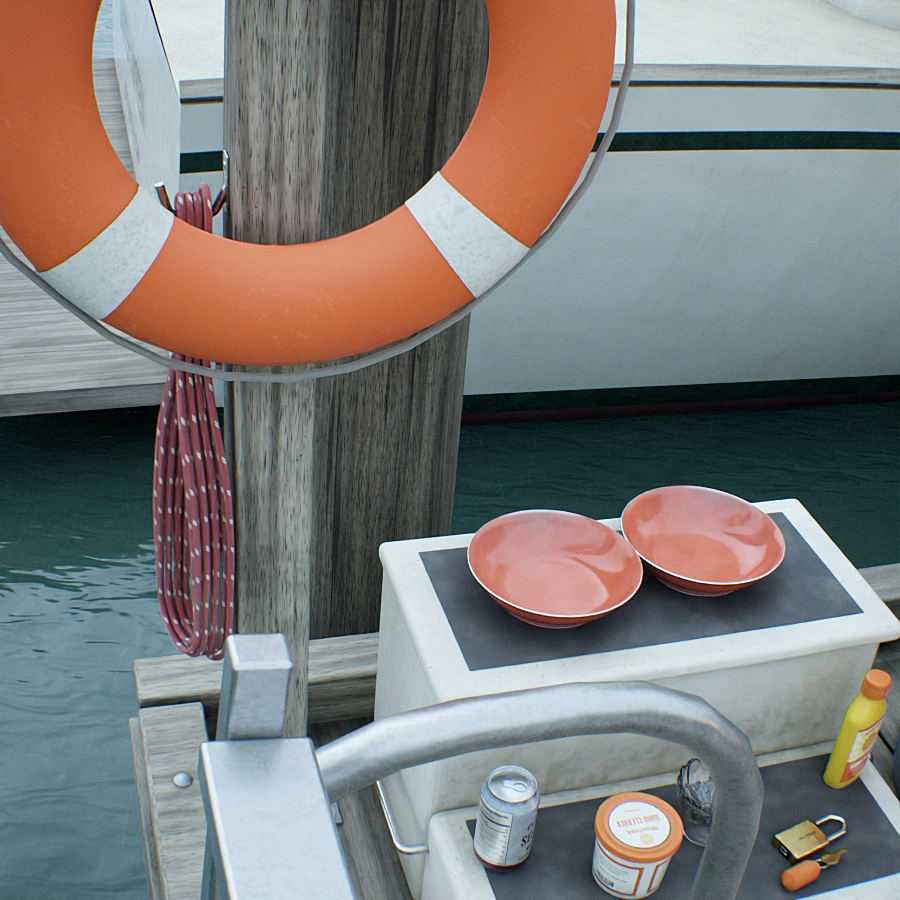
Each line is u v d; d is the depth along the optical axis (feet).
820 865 4.838
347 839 5.642
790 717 5.332
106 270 3.744
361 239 4.034
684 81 8.643
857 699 5.048
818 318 10.992
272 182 4.145
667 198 9.440
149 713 5.639
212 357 4.052
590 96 3.897
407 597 5.060
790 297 10.639
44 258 3.709
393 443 5.890
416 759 2.464
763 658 4.963
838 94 8.927
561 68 3.806
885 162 9.525
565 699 2.541
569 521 5.330
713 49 9.486
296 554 4.963
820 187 9.620
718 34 9.853
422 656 4.802
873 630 5.096
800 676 5.204
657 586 5.234
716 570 5.300
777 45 9.712
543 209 4.062
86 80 3.511
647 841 4.551
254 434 4.628
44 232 3.643
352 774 2.446
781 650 4.975
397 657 5.249
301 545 4.947
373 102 5.061
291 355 4.103
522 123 3.884
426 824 5.077
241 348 4.027
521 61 3.795
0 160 3.497
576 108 3.895
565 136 3.933
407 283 4.051
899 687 6.778
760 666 5.095
